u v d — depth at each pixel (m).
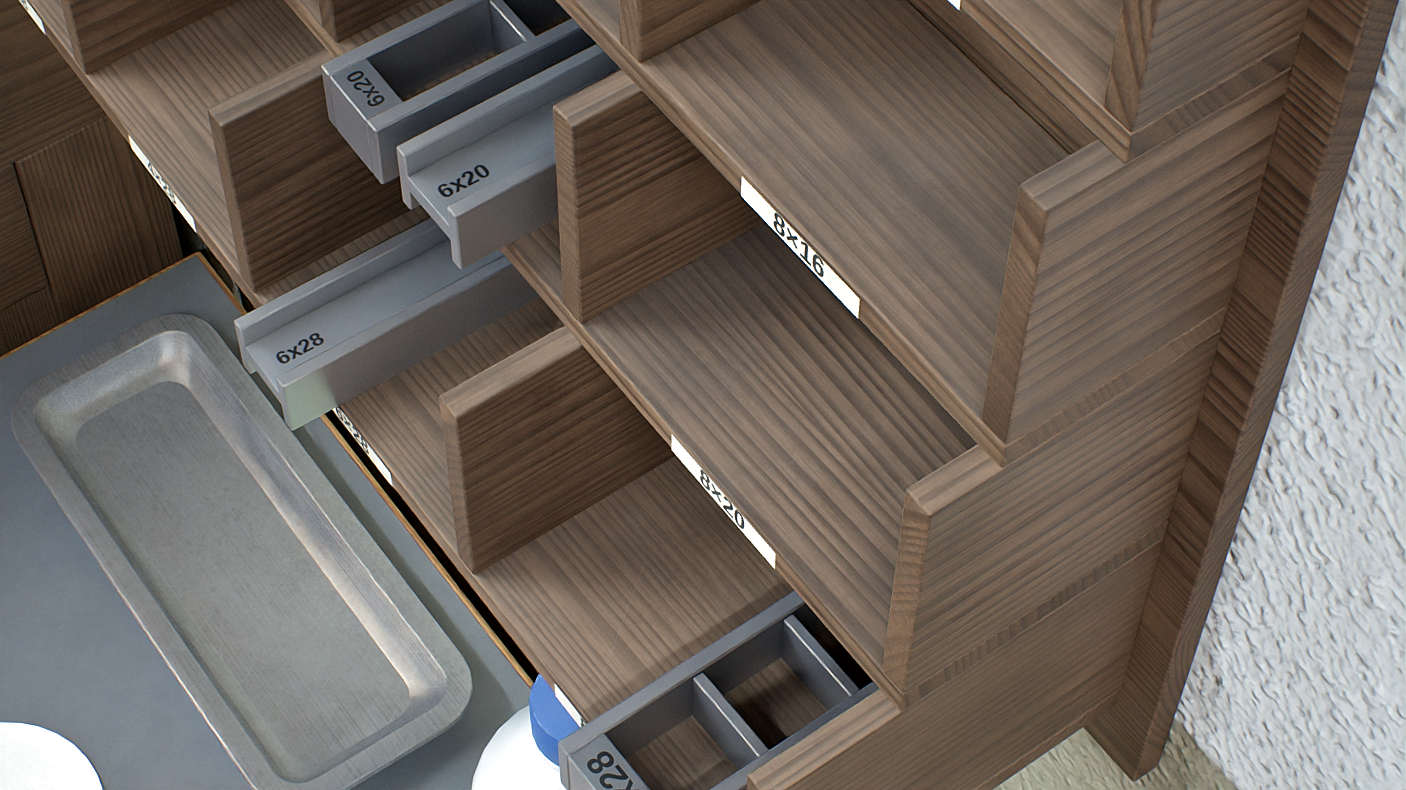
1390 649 0.549
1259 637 0.595
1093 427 0.519
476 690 1.101
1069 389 0.499
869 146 0.545
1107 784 0.704
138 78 0.769
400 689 1.097
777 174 0.540
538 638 0.655
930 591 0.526
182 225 1.323
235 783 1.075
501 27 0.653
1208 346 0.528
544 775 0.812
